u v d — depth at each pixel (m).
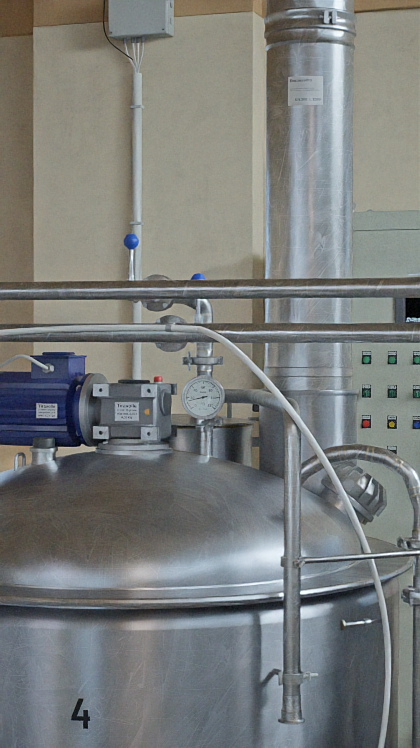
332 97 3.288
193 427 3.351
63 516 2.855
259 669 2.731
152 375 6.366
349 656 2.872
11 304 6.748
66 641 2.675
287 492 2.674
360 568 3.014
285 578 2.680
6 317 6.757
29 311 6.720
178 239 6.316
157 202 6.343
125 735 2.671
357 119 6.222
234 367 6.247
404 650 5.746
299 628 2.683
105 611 2.693
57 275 6.498
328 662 2.826
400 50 6.158
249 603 2.757
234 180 6.231
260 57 6.293
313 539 2.947
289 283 2.793
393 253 5.729
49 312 6.514
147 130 6.351
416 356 5.704
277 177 3.316
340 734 2.854
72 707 2.675
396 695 3.111
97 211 6.432
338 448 2.946
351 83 3.337
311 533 2.956
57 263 6.497
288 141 3.294
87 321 6.457
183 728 2.684
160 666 2.674
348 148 3.326
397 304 5.720
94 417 3.225
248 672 2.721
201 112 6.272
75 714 2.674
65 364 3.238
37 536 2.814
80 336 2.931
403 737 5.754
